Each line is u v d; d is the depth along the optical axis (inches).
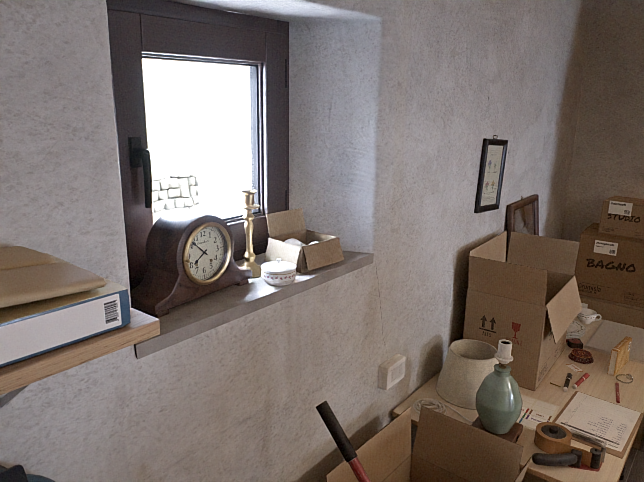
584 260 117.23
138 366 40.69
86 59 33.55
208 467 48.59
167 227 46.75
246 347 49.68
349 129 61.88
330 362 61.46
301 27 60.76
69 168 33.84
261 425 53.62
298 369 57.01
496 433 68.33
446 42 69.88
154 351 41.60
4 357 22.90
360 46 59.33
